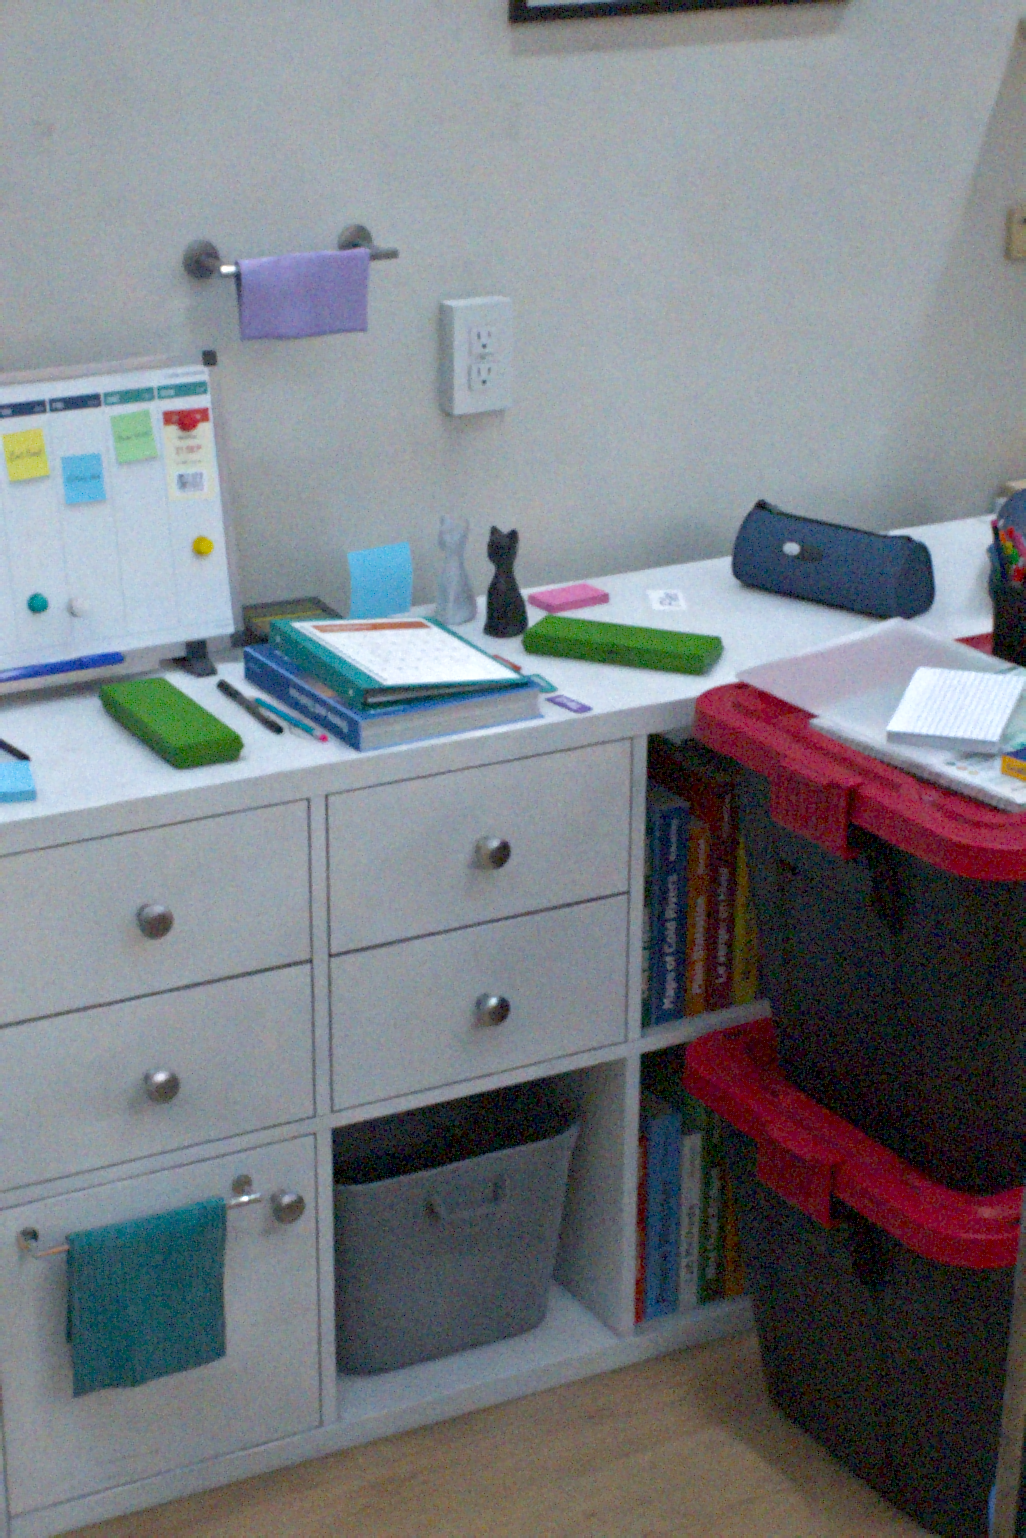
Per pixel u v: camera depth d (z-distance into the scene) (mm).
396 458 3275
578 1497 3014
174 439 3029
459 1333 3189
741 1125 2975
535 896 2992
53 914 2737
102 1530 2958
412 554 3323
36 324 3015
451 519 3335
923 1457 2915
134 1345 2868
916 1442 2917
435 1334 3173
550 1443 3103
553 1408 3164
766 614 3255
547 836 2976
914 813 2662
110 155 3000
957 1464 2896
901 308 3567
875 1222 2802
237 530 3202
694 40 3308
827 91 3418
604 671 3075
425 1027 2976
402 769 2867
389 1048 2963
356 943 2906
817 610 3269
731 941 3159
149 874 2773
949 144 3530
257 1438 3033
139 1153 2861
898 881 2744
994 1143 2783
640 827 3029
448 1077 3009
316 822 2843
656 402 3428
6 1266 2829
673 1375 3224
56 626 2998
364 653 2962
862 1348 2953
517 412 3337
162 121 3018
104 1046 2806
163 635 3053
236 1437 3020
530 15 3176
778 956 2965
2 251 2973
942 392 3638
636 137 3307
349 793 2850
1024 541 3022
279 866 2837
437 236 3218
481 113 3200
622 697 3001
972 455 3692
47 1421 2905
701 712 2913
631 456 3433
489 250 3256
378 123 3141
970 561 3443
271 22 3045
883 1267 2879
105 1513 2969
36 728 2908
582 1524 2971
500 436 3335
